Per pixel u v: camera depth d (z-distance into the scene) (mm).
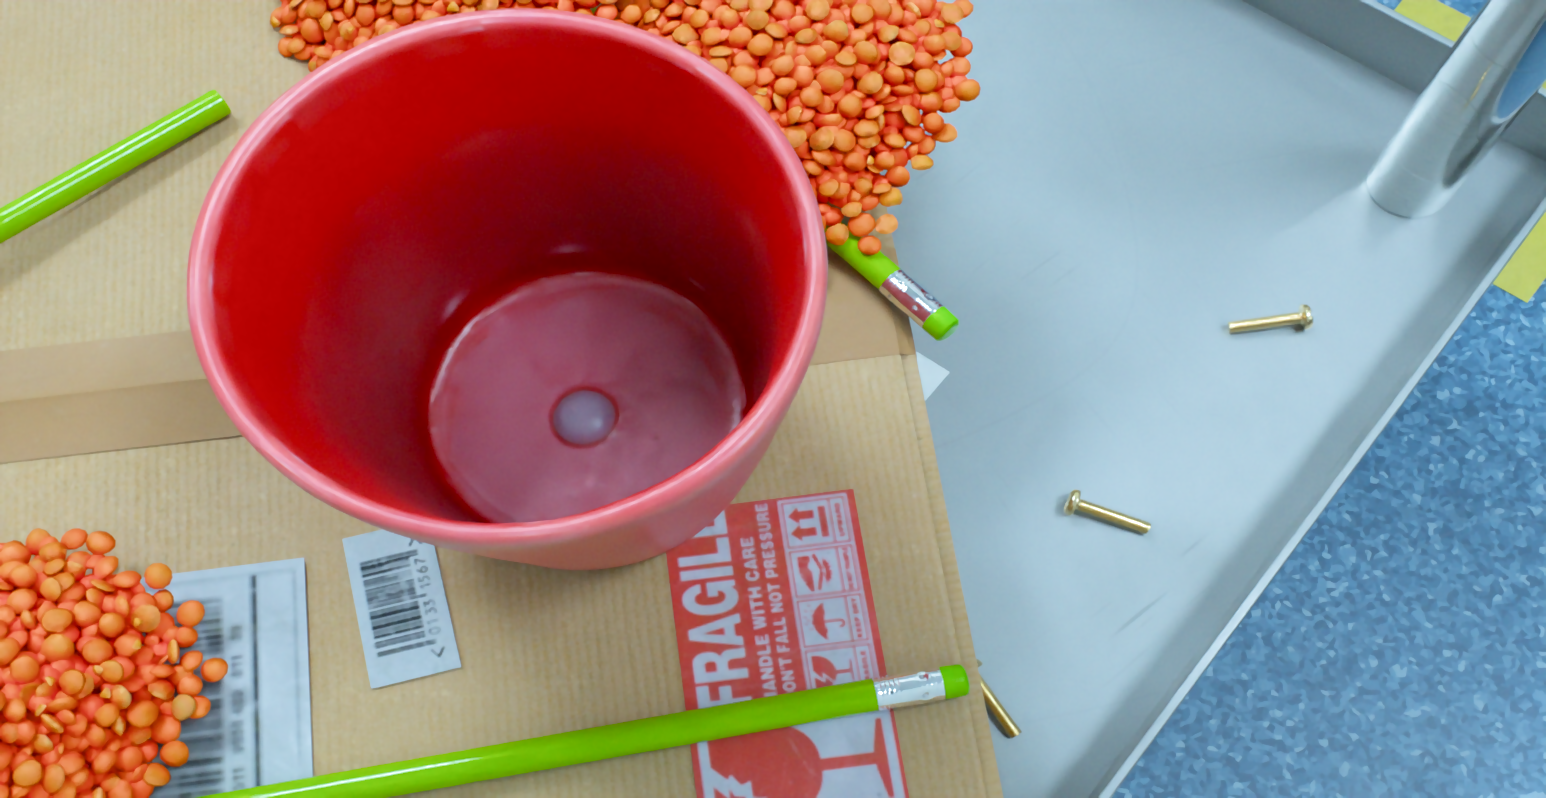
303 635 345
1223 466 445
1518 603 553
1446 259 470
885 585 349
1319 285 467
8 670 319
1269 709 539
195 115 389
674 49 283
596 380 356
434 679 342
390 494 289
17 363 371
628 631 345
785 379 263
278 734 337
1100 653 425
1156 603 430
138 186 390
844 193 369
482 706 339
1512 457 574
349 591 349
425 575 350
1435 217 476
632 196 335
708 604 347
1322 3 486
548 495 348
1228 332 462
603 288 365
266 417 268
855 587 348
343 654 344
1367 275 469
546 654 344
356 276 321
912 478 358
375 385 334
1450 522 565
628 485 348
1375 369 457
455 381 359
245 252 284
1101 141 488
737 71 366
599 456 351
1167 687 421
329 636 346
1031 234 475
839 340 371
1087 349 460
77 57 405
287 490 359
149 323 375
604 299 364
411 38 286
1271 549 436
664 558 352
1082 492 443
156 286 379
